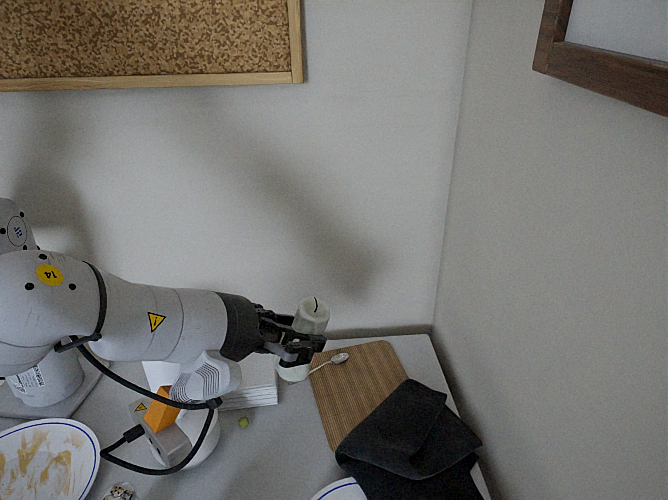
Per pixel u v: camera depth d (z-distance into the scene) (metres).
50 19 0.565
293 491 0.590
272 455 0.635
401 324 0.891
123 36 0.582
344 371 0.767
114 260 0.762
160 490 0.593
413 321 0.889
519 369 0.525
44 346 0.322
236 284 0.808
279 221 0.751
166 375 0.677
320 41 0.615
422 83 0.655
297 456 0.634
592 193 0.374
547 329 0.458
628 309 0.339
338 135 0.684
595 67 0.332
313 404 0.712
